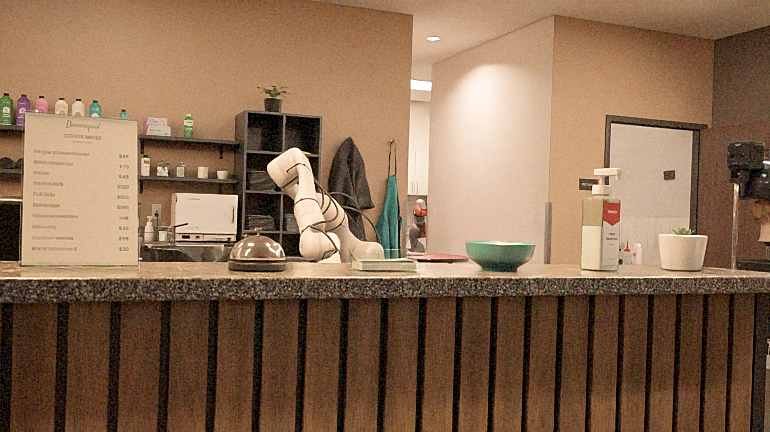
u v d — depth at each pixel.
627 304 1.298
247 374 1.047
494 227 7.243
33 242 0.999
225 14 5.942
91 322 0.968
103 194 1.050
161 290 0.933
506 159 7.072
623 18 6.458
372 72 6.426
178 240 5.499
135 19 5.685
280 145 5.790
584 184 6.558
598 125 6.608
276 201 5.862
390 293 1.051
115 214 1.052
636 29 6.747
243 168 5.629
